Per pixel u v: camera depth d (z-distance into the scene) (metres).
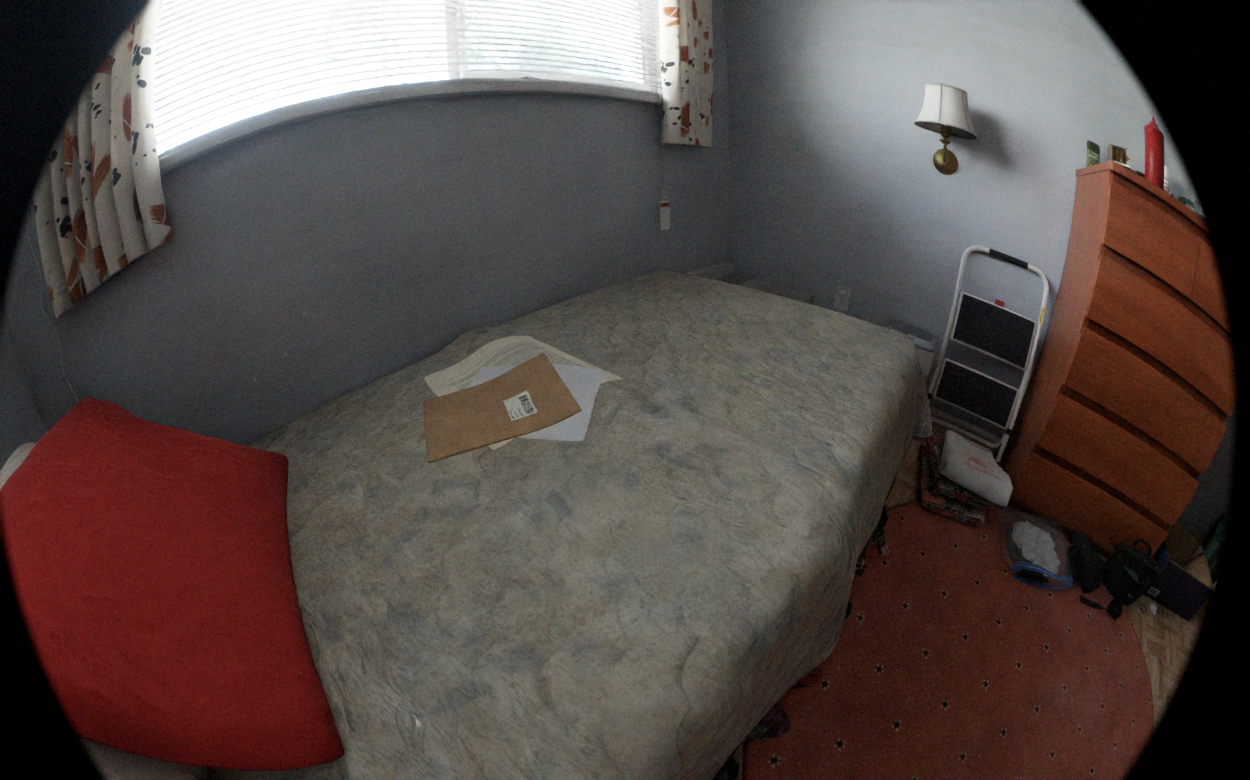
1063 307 0.810
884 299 1.525
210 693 0.180
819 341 0.958
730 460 0.569
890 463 0.814
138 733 0.092
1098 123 0.416
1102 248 0.492
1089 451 0.697
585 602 0.425
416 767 0.261
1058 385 0.778
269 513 0.444
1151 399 0.456
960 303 1.193
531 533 0.512
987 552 0.893
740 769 0.594
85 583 0.121
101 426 0.256
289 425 0.765
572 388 0.760
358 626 0.386
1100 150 0.472
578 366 0.843
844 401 0.723
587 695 0.334
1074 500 0.771
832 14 0.985
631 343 0.976
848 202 1.442
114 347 0.418
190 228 0.494
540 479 0.597
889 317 1.542
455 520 0.533
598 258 1.423
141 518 0.236
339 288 0.840
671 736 0.310
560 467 0.618
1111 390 0.588
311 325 0.819
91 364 0.370
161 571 0.219
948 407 1.475
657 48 1.137
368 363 0.973
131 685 0.113
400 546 0.492
